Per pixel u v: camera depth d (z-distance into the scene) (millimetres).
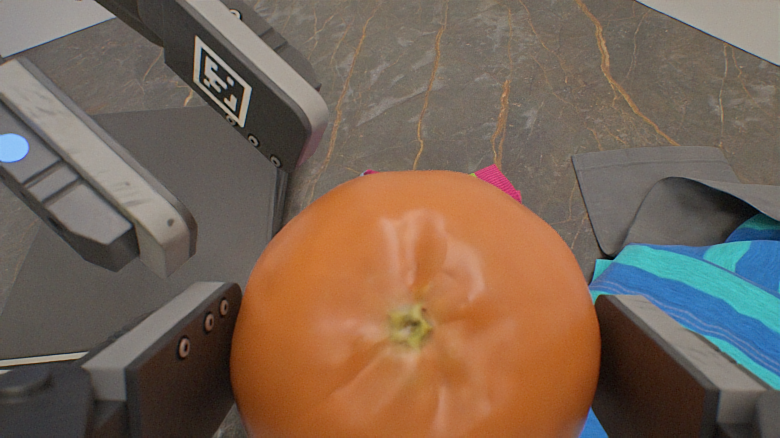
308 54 573
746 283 315
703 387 60
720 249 340
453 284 74
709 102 498
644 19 591
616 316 86
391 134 487
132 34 612
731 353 298
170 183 408
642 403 76
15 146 82
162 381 68
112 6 115
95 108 528
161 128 449
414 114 504
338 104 518
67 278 355
